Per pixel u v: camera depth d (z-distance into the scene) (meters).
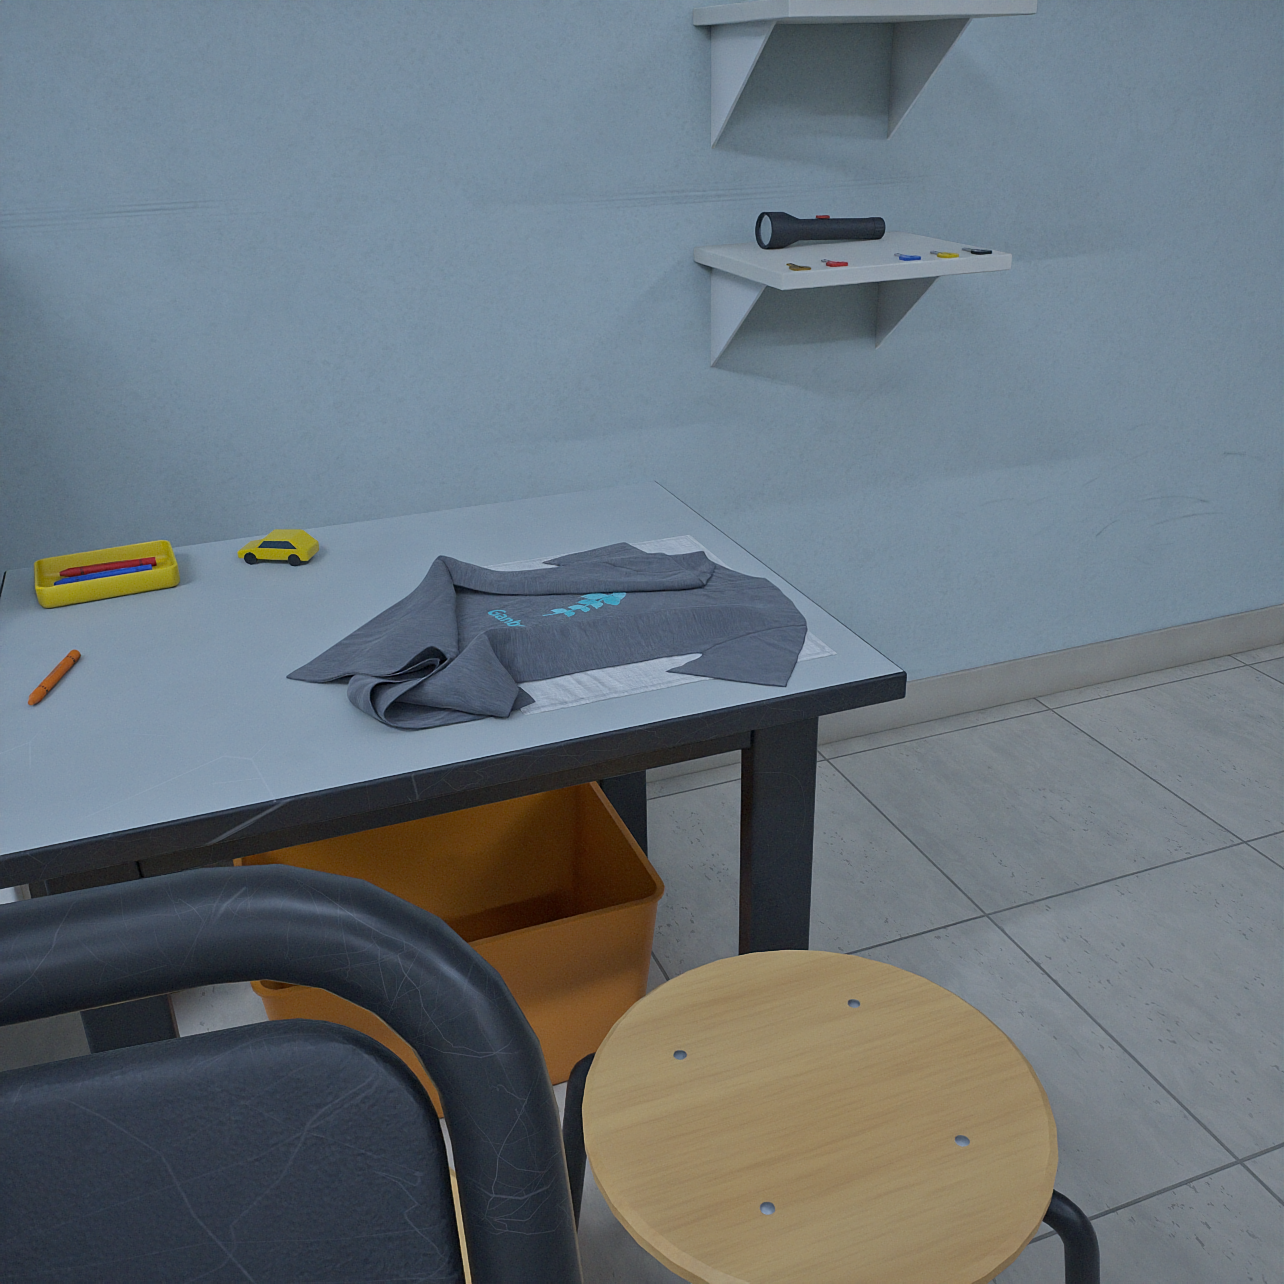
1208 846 1.622
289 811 0.843
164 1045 0.236
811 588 1.776
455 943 0.241
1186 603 2.057
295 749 0.899
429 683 0.928
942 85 1.551
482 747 0.896
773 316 1.591
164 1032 0.933
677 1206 0.772
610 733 0.913
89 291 1.301
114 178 1.269
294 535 1.230
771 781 1.049
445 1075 0.237
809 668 1.000
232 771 0.873
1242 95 1.714
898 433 1.727
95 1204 0.228
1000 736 1.895
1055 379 1.787
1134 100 1.657
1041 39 1.575
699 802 1.745
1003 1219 0.758
